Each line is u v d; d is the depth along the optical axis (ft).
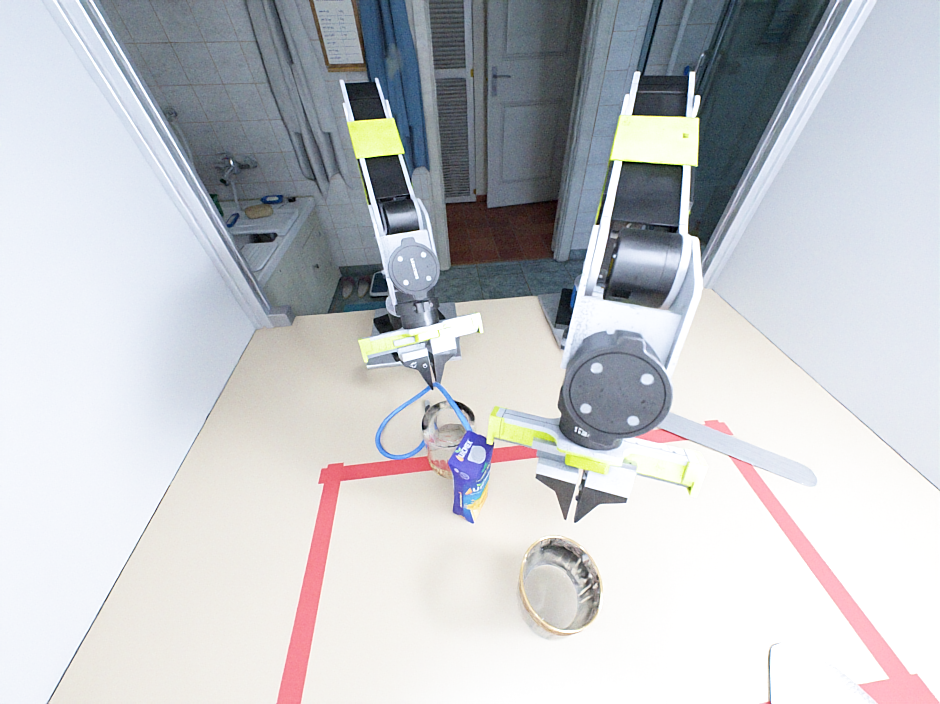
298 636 1.234
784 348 2.220
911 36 1.524
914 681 1.127
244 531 1.496
